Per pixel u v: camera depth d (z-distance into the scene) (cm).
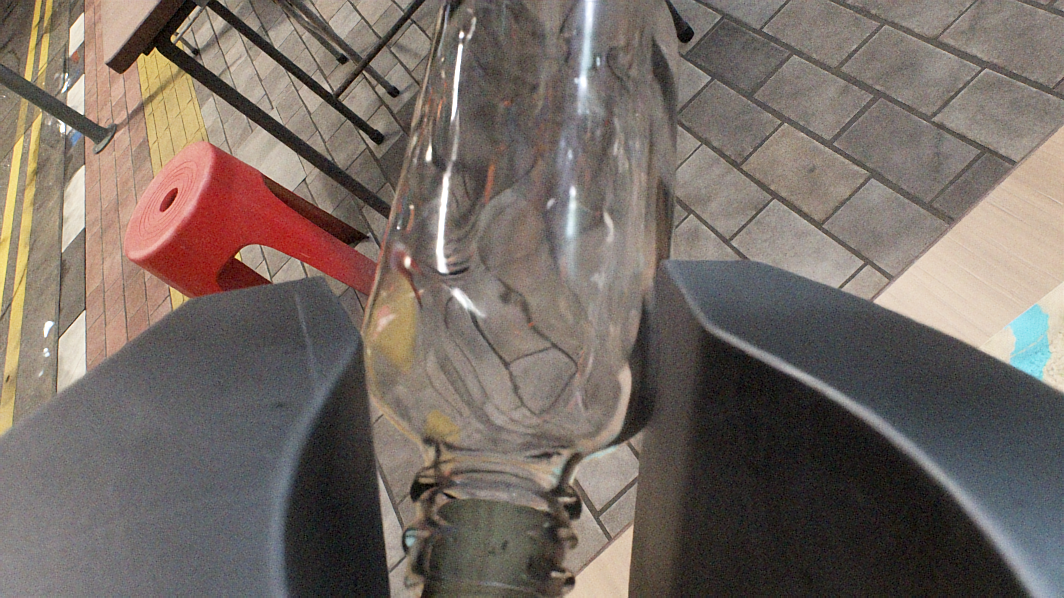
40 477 5.2
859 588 6.0
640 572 11.3
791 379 6.4
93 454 5.4
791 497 6.7
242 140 277.4
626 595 29.0
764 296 8.2
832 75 133.7
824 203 123.0
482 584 8.6
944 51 122.8
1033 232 26.1
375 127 222.8
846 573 6.1
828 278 117.0
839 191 122.3
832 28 138.3
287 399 6.0
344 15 273.3
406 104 217.8
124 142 361.3
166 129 334.2
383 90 230.0
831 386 6.1
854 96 129.0
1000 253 26.5
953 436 5.4
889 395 5.9
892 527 5.5
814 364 6.4
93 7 551.1
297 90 268.9
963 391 6.0
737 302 8.0
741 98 143.8
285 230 165.2
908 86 123.6
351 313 187.9
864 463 5.7
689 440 8.1
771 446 6.8
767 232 127.2
